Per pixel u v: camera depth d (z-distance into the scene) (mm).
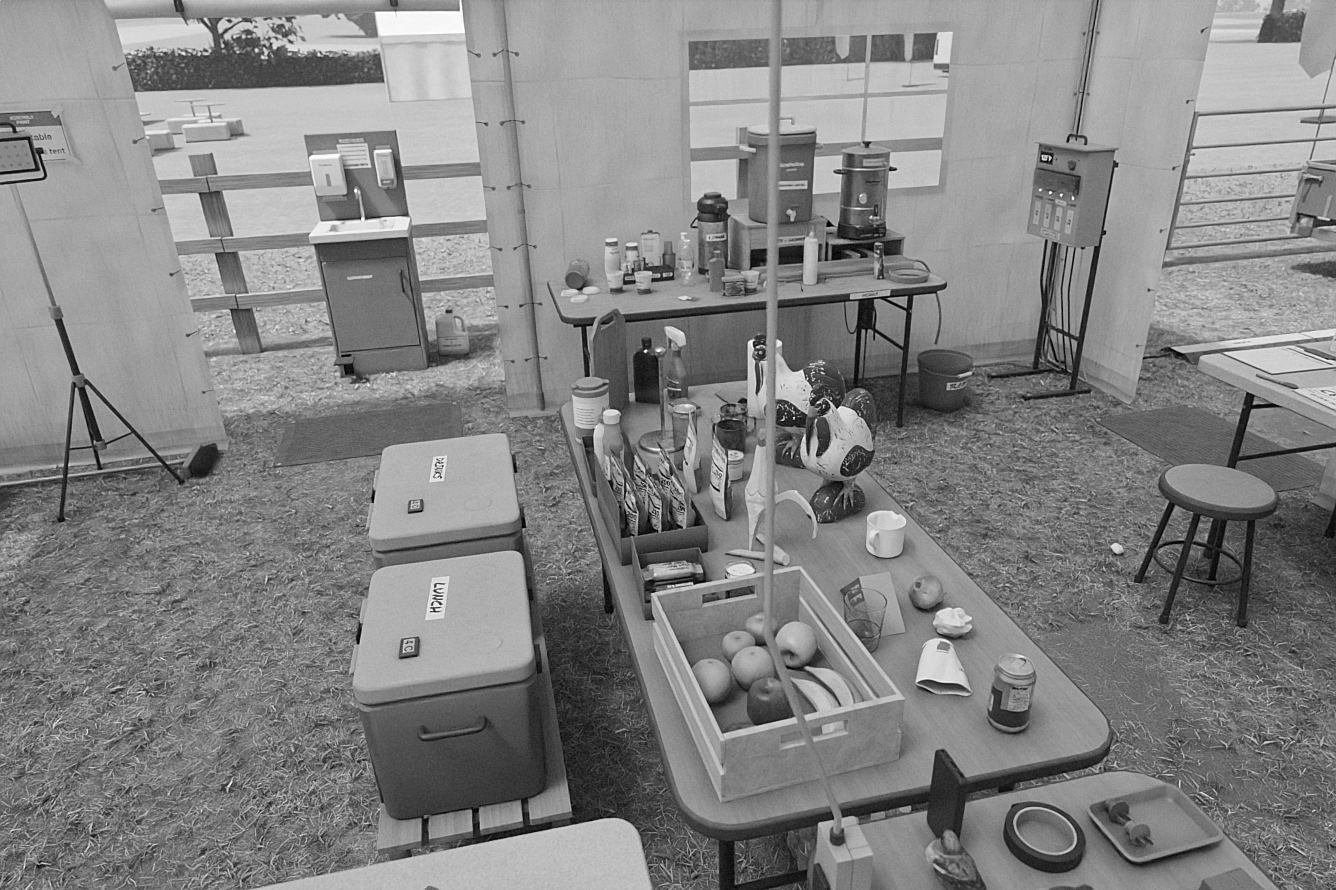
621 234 4452
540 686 2269
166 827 2273
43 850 2203
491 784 1891
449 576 2072
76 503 3943
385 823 1884
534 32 3993
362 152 5211
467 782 1875
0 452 4227
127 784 2411
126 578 3363
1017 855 1236
